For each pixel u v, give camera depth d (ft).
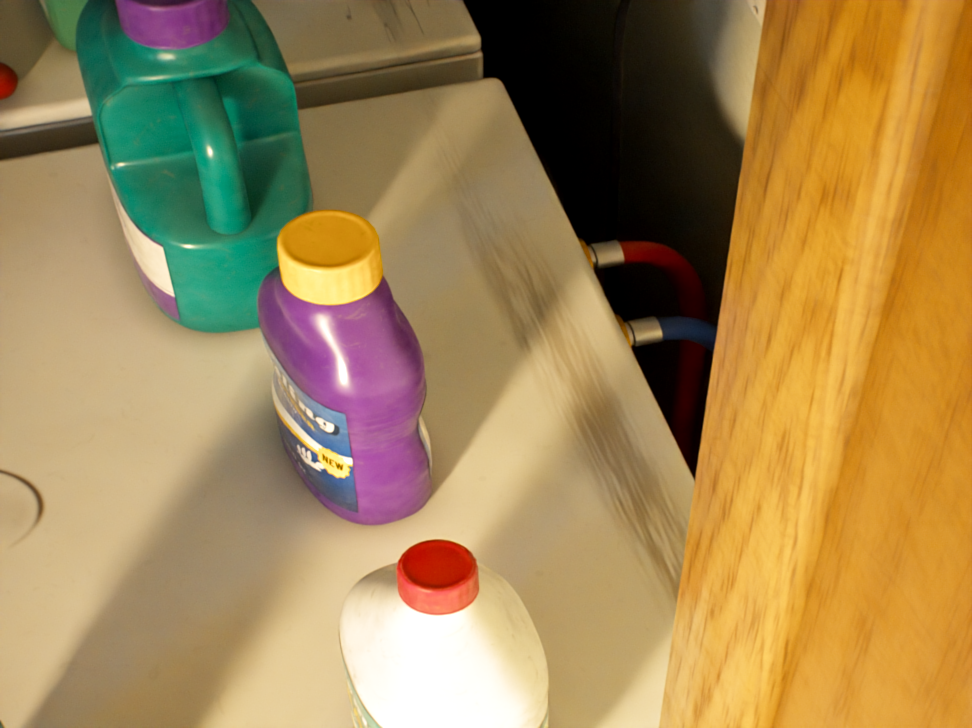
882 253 1.500
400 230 5.357
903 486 1.634
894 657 1.778
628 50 6.627
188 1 4.504
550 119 7.866
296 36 5.720
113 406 5.070
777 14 1.503
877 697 1.856
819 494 1.800
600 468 4.968
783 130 1.563
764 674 2.123
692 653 2.346
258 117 4.853
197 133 4.621
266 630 4.740
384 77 5.761
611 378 5.107
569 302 5.231
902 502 1.647
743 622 2.095
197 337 5.179
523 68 8.033
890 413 1.614
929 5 1.287
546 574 4.815
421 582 3.774
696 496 2.124
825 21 1.421
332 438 4.591
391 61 5.713
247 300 5.061
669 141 6.498
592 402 5.068
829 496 1.803
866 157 1.424
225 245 4.866
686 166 6.407
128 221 4.966
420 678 3.921
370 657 3.990
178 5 4.498
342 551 4.850
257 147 4.923
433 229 5.358
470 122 5.551
